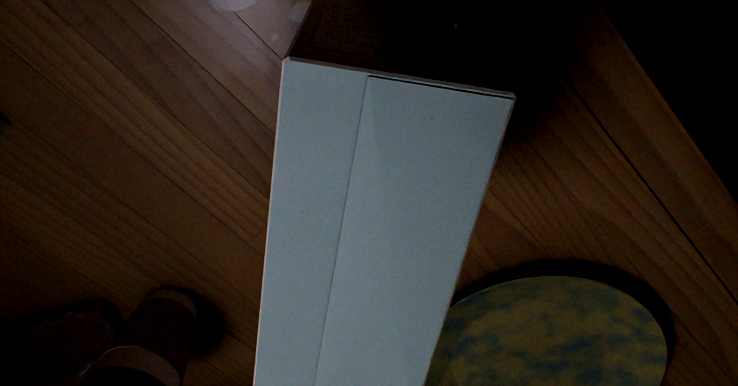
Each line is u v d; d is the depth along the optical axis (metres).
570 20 0.333
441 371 0.471
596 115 0.363
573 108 0.361
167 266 0.439
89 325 0.453
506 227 0.409
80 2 0.338
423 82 0.147
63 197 0.410
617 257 0.418
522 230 0.409
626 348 0.449
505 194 0.395
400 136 0.154
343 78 0.147
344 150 0.158
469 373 0.478
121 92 0.367
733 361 0.467
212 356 0.487
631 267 0.422
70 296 0.458
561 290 0.418
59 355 0.473
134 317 0.414
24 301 0.463
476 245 0.418
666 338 0.457
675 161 0.377
